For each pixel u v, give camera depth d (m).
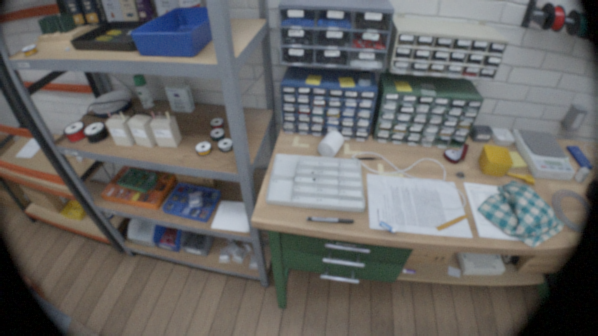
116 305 1.331
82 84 1.367
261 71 1.140
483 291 1.356
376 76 1.064
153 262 1.551
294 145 1.050
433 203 0.819
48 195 1.557
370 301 1.371
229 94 0.719
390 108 0.968
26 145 1.540
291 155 0.971
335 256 0.930
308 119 1.060
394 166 0.946
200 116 1.184
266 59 1.079
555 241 0.671
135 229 1.551
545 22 0.755
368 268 0.946
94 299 1.343
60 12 1.062
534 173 0.872
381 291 1.411
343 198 0.834
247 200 0.986
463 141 1.009
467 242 0.706
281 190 0.873
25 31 1.223
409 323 1.267
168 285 1.443
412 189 0.867
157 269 1.517
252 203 0.992
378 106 1.029
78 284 1.402
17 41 1.271
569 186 0.829
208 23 0.758
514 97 1.003
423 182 0.889
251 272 1.403
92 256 1.556
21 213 1.768
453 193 0.846
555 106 0.985
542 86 0.951
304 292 1.423
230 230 1.174
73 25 0.890
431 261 1.296
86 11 0.989
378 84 1.074
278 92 1.186
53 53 0.794
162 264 1.543
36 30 1.208
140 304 1.348
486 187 0.858
